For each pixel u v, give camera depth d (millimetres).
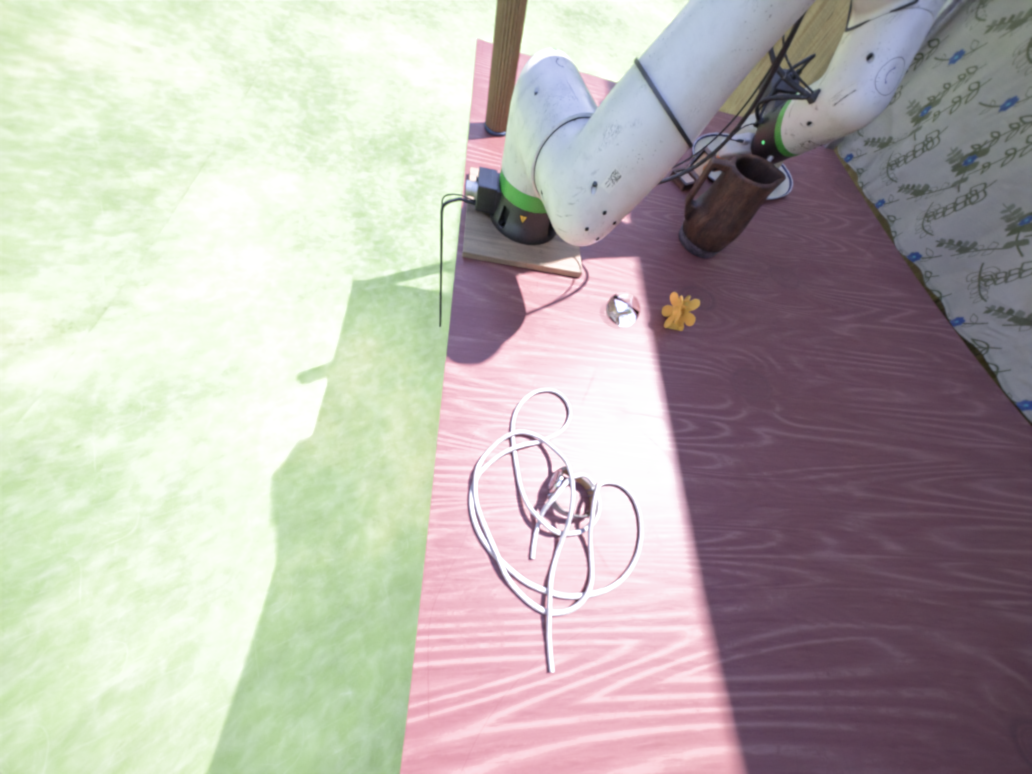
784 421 688
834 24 1456
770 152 751
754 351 755
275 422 1220
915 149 1079
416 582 1113
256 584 1026
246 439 1178
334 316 1444
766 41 368
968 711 530
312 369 1328
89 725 876
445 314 1575
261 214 1575
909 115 1122
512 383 586
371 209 1739
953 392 833
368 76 2184
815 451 672
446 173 1983
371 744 944
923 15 579
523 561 472
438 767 372
